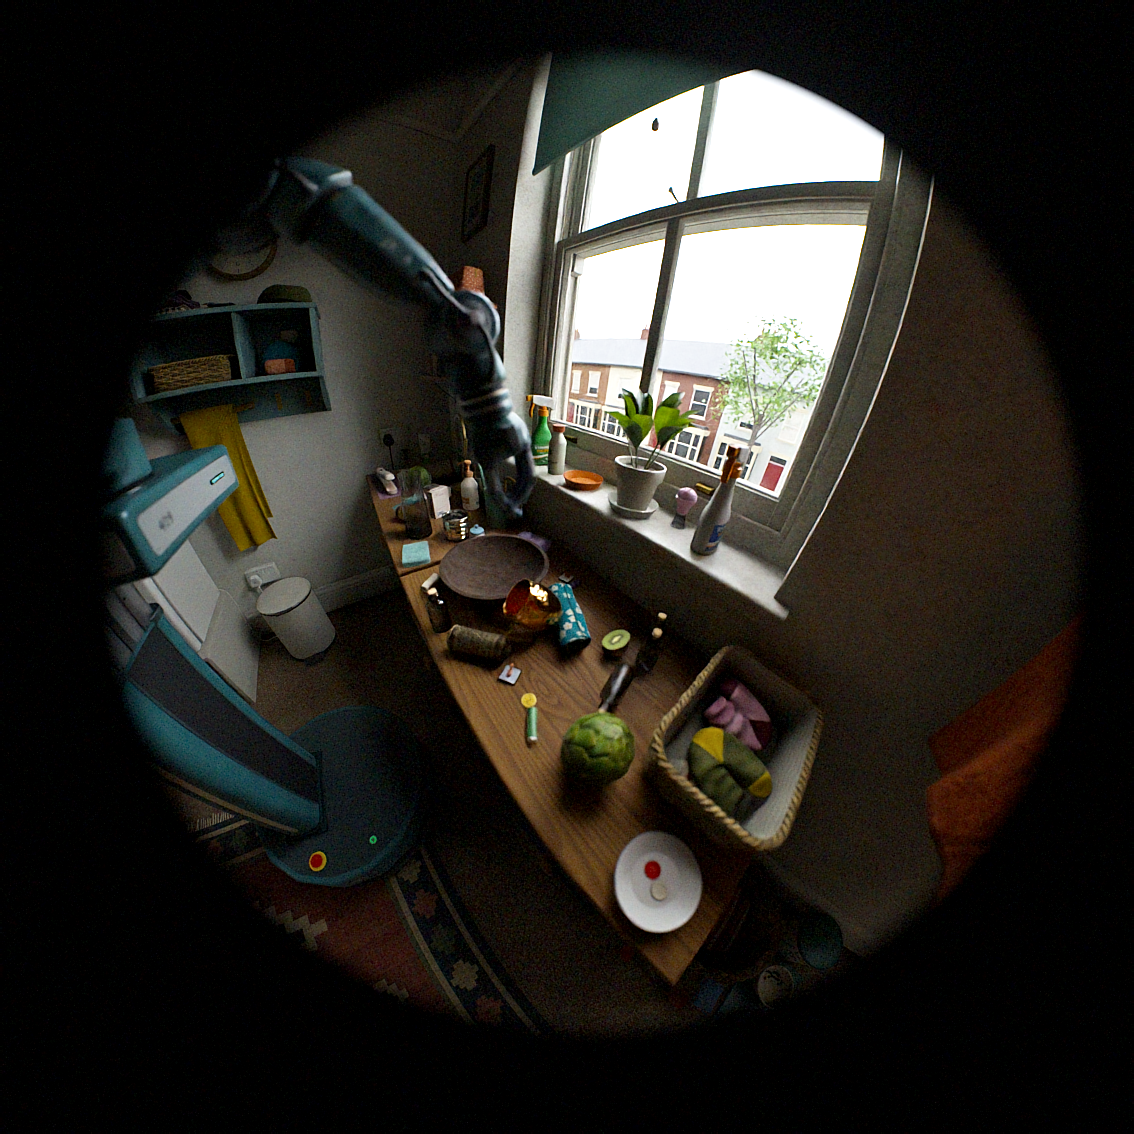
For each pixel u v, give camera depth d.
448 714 1.014
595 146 0.534
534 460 0.891
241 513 0.790
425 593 0.597
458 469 1.241
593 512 0.677
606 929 0.506
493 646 0.463
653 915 0.200
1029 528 0.170
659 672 0.512
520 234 0.654
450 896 0.518
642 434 0.545
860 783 0.376
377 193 0.638
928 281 0.178
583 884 0.231
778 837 0.214
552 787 0.324
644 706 0.448
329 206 0.109
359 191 0.119
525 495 0.366
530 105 0.415
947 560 0.250
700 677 0.398
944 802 0.147
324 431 0.984
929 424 0.233
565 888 0.594
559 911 0.538
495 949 0.428
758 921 0.504
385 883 0.497
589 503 0.690
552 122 0.431
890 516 0.294
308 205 0.101
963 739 0.175
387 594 1.506
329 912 0.378
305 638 0.989
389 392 1.105
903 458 0.266
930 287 0.179
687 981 0.381
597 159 0.569
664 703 0.456
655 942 0.181
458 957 0.389
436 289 0.186
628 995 0.356
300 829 0.398
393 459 1.262
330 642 1.121
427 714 0.994
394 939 0.382
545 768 0.345
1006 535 0.192
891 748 0.330
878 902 0.336
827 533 0.361
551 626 0.512
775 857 0.566
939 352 0.200
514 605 0.540
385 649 1.202
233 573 0.891
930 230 0.149
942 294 0.173
